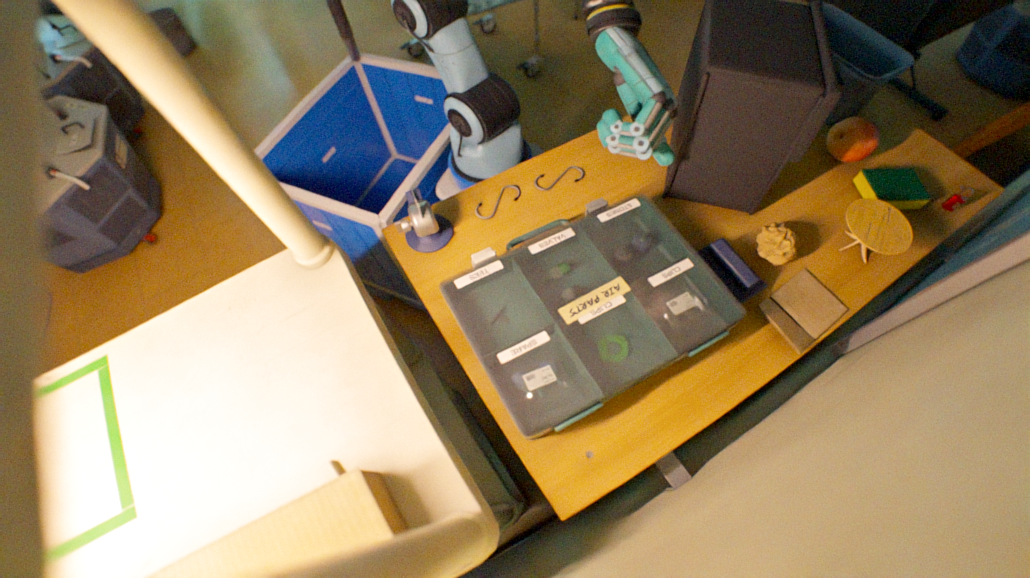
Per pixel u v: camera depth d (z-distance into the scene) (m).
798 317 0.595
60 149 1.448
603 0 0.484
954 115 2.074
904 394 0.295
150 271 1.777
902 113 2.083
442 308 0.626
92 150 1.450
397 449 0.453
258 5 2.778
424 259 0.664
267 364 0.500
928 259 1.174
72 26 1.829
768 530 0.237
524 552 0.874
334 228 1.156
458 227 0.688
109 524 0.417
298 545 0.353
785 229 0.608
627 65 0.482
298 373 0.495
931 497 0.158
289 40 2.535
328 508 0.368
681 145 0.590
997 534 0.119
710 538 0.288
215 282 1.738
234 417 0.471
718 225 0.675
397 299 1.674
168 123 2.234
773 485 0.311
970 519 0.132
